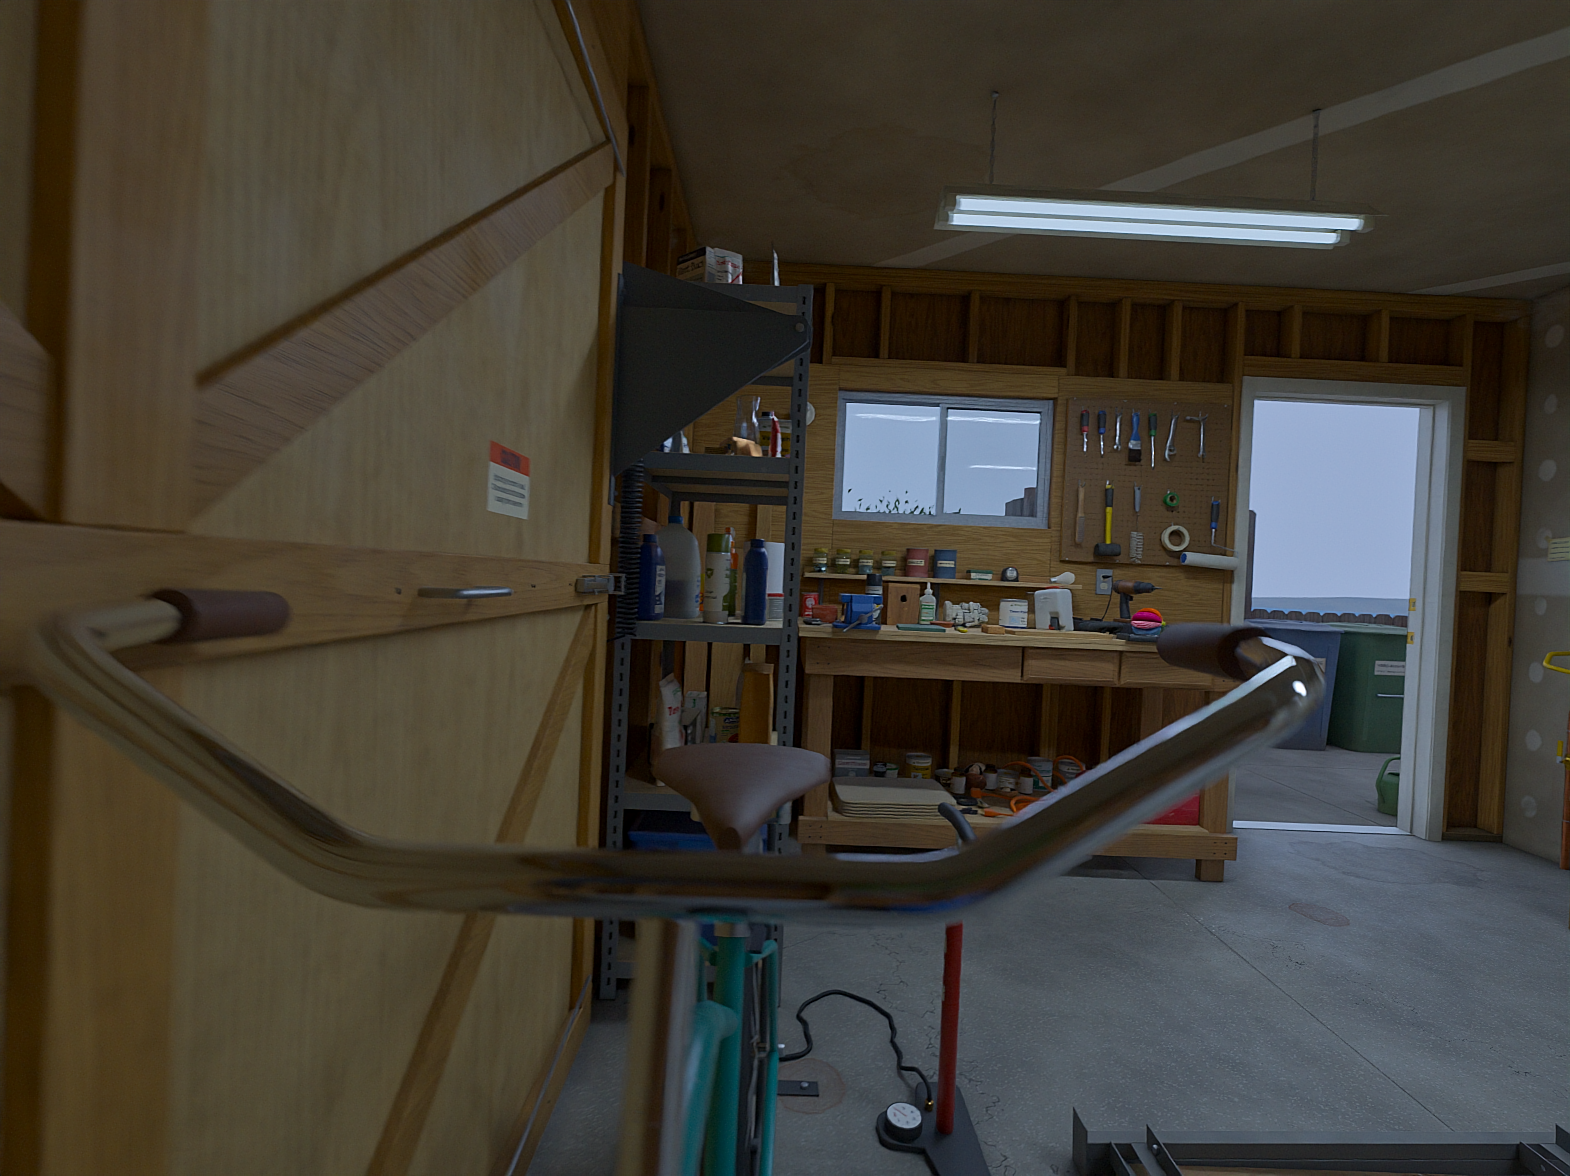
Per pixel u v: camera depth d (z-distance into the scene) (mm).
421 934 869
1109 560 3223
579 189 1309
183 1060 517
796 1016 1744
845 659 2628
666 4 1787
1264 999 1908
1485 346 3344
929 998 1845
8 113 374
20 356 369
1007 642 2594
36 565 374
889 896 227
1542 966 2150
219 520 528
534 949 1303
